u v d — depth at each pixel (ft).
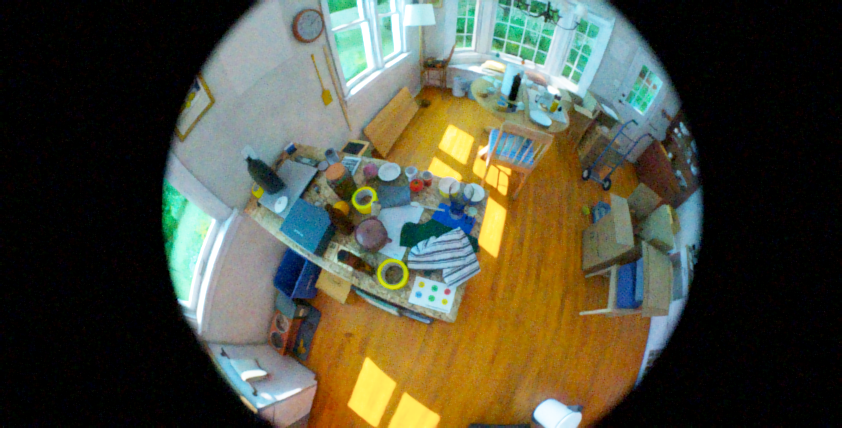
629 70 3.823
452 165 6.800
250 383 1.281
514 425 2.533
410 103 7.824
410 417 2.924
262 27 1.254
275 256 3.725
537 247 5.336
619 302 2.780
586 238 5.182
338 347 3.884
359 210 2.506
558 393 2.932
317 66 3.153
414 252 2.167
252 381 1.384
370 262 2.255
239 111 1.849
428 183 2.765
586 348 3.566
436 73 9.110
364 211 2.510
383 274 2.125
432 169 6.701
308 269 4.037
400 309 3.697
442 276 2.191
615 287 3.169
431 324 4.358
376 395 3.251
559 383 3.128
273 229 2.413
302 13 1.743
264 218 2.501
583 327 3.954
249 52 1.377
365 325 4.273
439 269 2.132
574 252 5.199
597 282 4.619
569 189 6.420
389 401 3.181
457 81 8.404
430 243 2.295
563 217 5.828
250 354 2.157
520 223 5.730
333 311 4.385
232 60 1.139
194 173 1.261
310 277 4.183
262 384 1.543
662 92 3.050
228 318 2.007
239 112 1.858
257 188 2.756
